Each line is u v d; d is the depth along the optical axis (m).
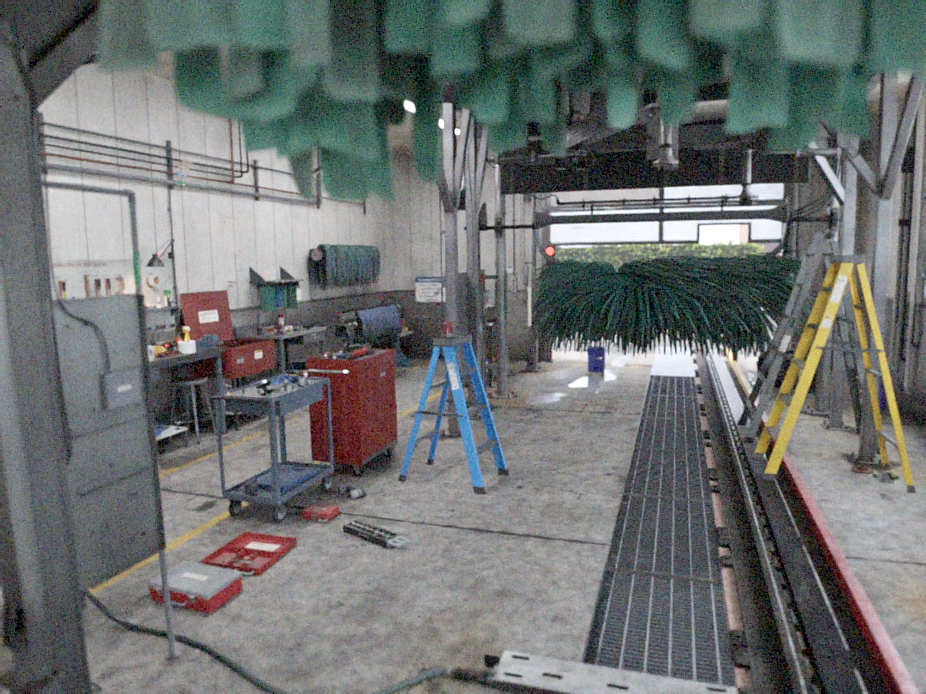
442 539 4.011
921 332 6.848
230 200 7.426
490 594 3.333
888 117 4.926
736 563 3.546
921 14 0.865
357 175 1.580
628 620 3.078
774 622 2.865
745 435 6.110
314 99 1.374
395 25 1.102
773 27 0.921
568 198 10.619
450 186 6.116
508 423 6.848
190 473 5.331
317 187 9.181
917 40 0.872
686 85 1.136
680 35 0.995
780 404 5.261
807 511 4.080
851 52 0.912
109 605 3.236
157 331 6.163
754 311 7.273
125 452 2.505
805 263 5.984
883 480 4.832
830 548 3.473
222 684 2.618
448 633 2.983
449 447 6.000
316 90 1.368
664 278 7.418
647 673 2.675
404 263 11.741
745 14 0.798
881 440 5.091
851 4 0.900
